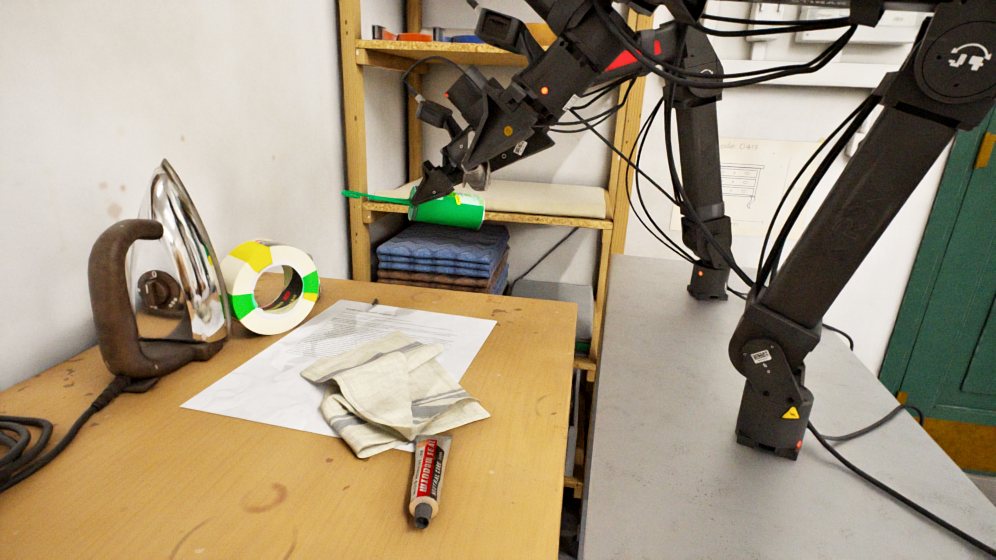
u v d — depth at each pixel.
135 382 0.581
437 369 0.652
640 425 0.559
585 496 1.367
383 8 1.512
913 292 1.691
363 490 0.453
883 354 1.780
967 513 0.459
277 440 0.512
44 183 0.618
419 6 1.647
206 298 0.638
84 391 0.579
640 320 0.829
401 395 0.580
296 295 0.755
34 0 0.590
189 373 0.623
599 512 0.438
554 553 0.400
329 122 1.265
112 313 0.536
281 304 0.758
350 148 1.318
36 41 0.595
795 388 0.482
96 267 0.526
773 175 1.660
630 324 0.812
